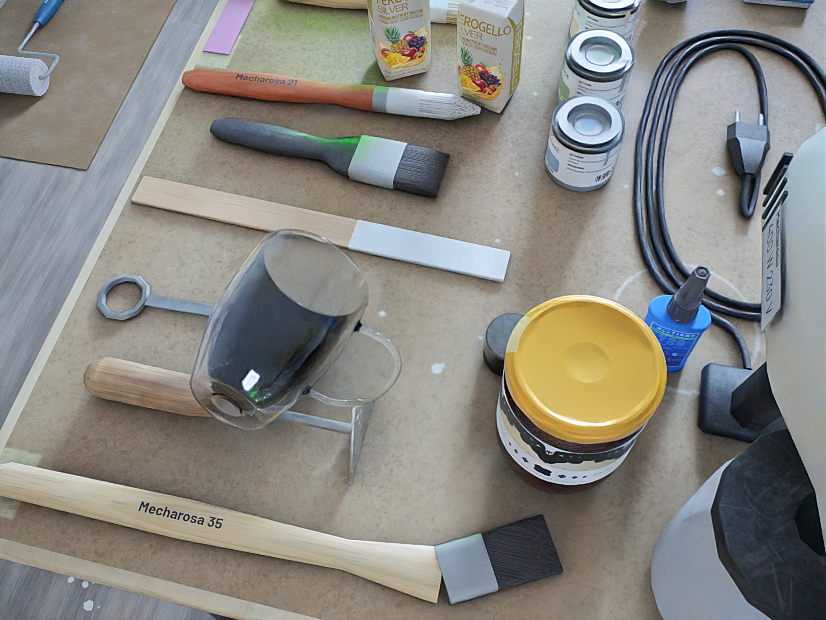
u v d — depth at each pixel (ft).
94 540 1.679
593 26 2.245
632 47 2.124
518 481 1.722
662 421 1.781
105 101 5.866
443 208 2.081
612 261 1.990
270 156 2.179
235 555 1.658
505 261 1.980
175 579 1.637
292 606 1.606
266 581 1.631
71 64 6.064
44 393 1.848
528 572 1.592
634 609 1.588
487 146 2.179
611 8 2.193
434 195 2.073
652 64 2.318
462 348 1.881
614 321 1.443
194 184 2.138
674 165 2.134
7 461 1.769
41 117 5.805
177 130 2.234
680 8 2.431
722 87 2.268
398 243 2.013
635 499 1.697
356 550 1.616
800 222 1.176
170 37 6.200
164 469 1.752
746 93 2.255
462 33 2.036
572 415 1.357
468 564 1.600
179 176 2.153
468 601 1.603
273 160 2.172
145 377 1.758
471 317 1.921
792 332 1.121
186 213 2.084
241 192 2.121
